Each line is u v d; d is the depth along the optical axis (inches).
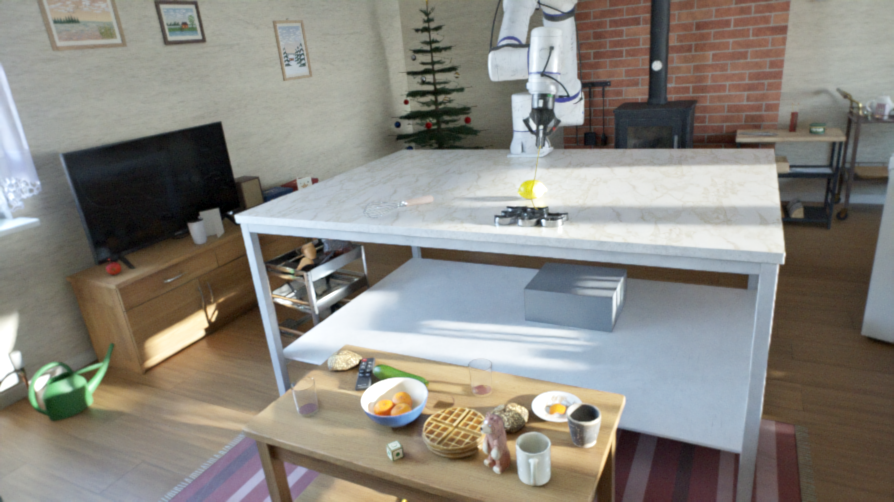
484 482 54.36
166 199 123.96
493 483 54.13
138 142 117.22
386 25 211.88
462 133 194.25
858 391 90.04
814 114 171.21
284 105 168.59
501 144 219.22
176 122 137.15
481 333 100.10
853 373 94.52
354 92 197.91
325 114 185.24
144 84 129.16
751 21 158.58
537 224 71.11
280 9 164.19
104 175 111.51
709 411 74.73
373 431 63.14
